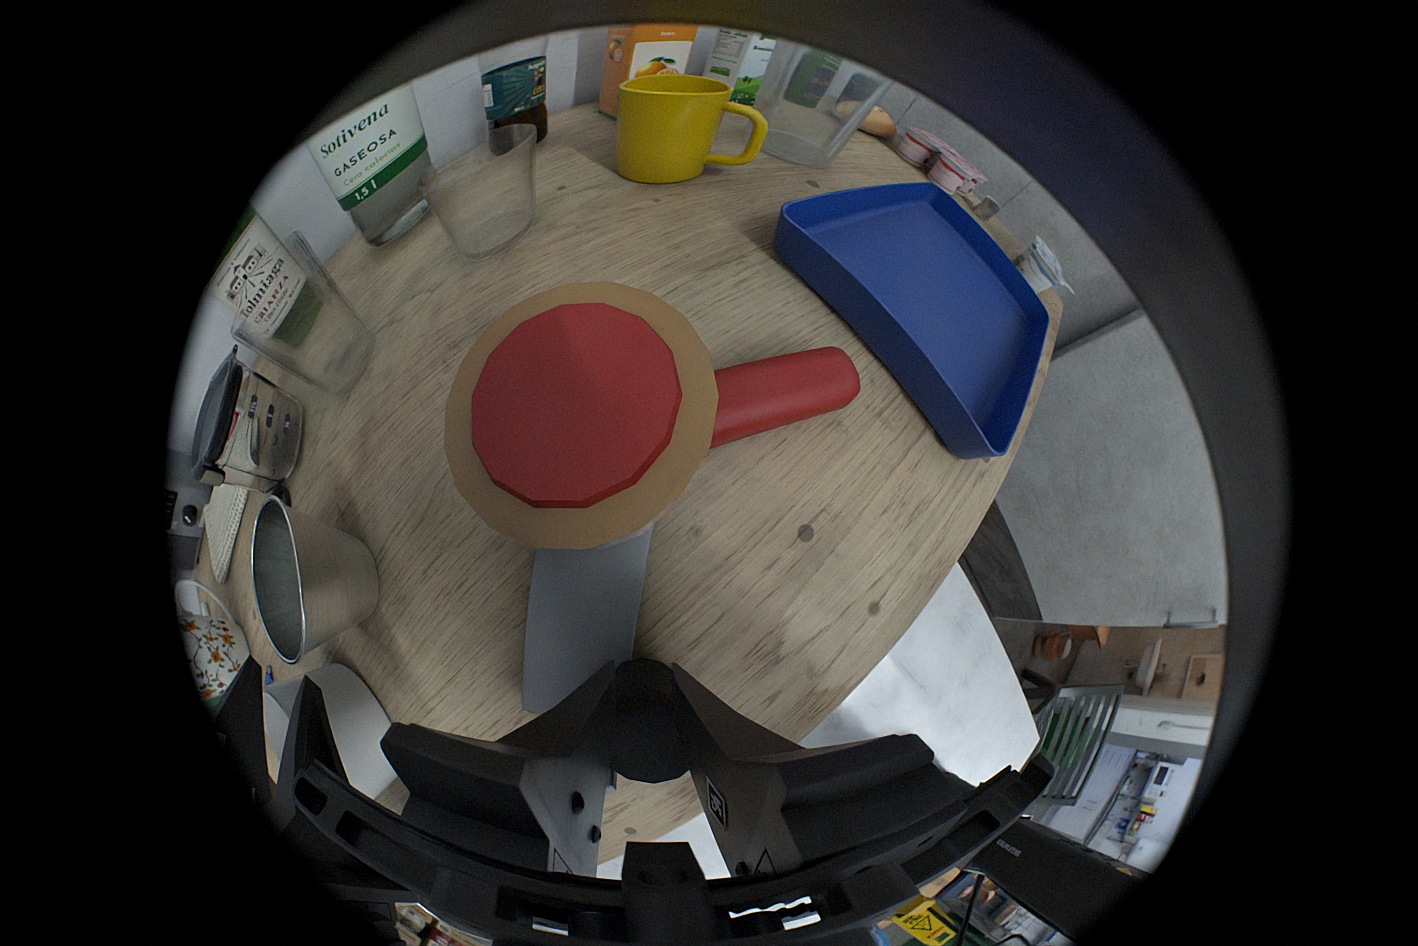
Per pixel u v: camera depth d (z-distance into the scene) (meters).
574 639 0.143
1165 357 0.220
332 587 0.078
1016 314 0.284
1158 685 0.597
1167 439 0.296
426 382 0.149
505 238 0.169
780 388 0.161
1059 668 1.472
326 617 0.069
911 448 0.210
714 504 0.178
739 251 0.204
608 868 0.175
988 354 0.248
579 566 0.149
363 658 0.114
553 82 0.141
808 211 0.194
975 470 0.223
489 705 0.136
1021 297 0.274
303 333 0.102
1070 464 0.642
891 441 0.207
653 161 0.174
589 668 0.143
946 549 0.207
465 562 0.146
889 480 0.203
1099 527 0.616
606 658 0.145
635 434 0.110
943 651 0.271
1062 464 0.668
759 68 0.179
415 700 0.122
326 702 0.062
